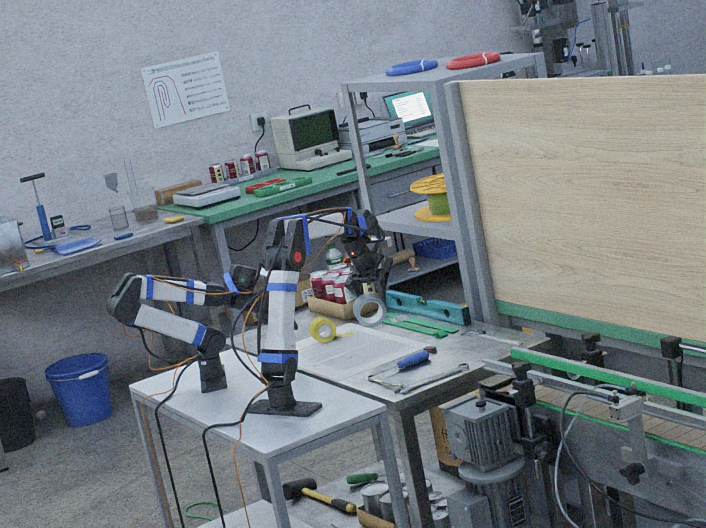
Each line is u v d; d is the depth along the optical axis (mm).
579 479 2859
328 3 6683
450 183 3617
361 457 4737
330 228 3264
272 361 3109
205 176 6412
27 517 4772
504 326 3612
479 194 3486
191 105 6324
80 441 5489
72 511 4748
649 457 2595
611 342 3257
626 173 2978
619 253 3079
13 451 5524
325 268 6849
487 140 3386
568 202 3183
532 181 3278
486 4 7232
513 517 2920
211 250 6474
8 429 5493
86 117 6048
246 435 3025
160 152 6269
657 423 2653
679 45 8075
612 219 3065
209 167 6310
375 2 6837
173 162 6311
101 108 6083
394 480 3093
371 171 6084
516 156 3303
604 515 2870
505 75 6874
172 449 5187
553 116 3136
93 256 5416
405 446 3130
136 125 6187
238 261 6564
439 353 3359
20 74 5859
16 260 5251
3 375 5968
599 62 6953
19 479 5178
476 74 3618
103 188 6131
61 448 5447
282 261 3115
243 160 6382
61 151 6001
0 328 5936
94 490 4910
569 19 7336
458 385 3167
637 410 2560
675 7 8021
